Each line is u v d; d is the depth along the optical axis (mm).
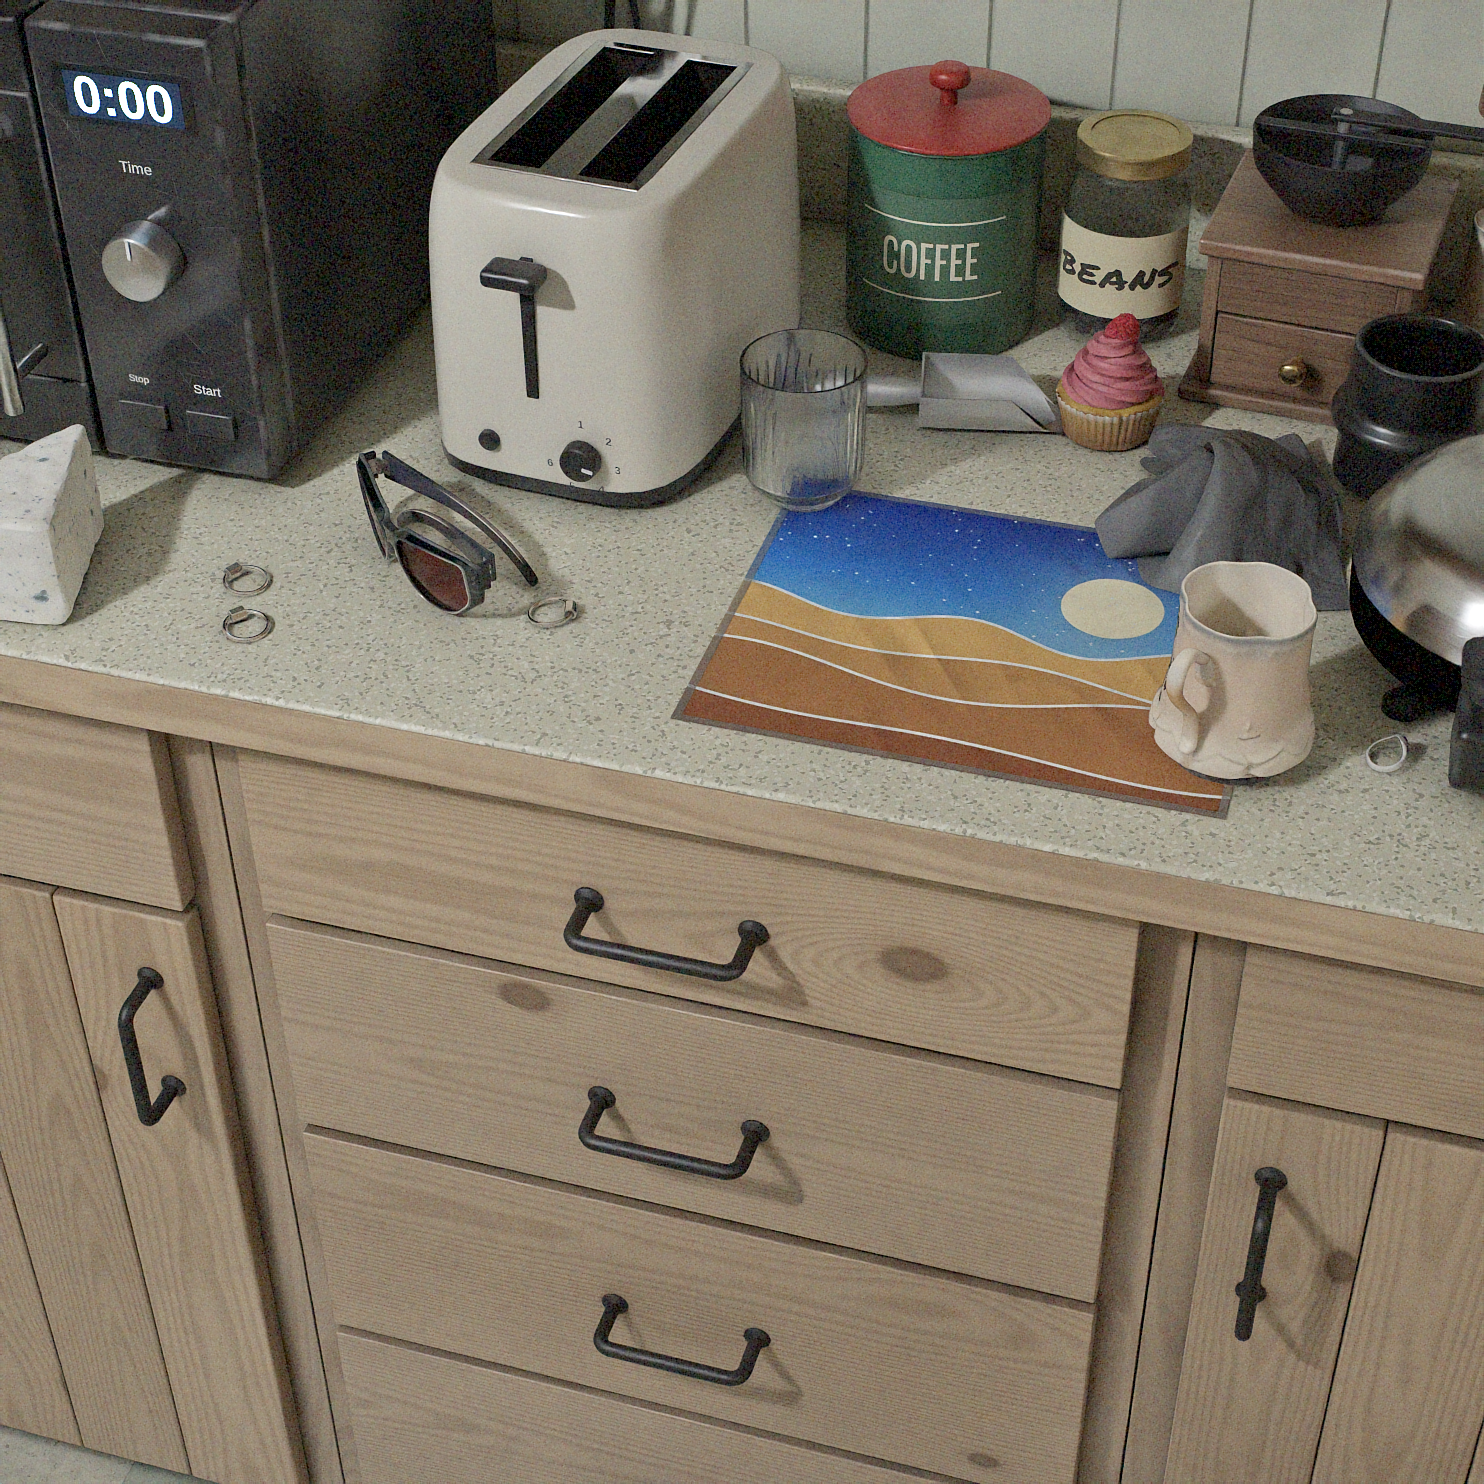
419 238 1651
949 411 1542
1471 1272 1392
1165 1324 1523
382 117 1562
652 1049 1479
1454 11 1592
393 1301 1710
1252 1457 1544
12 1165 1745
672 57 1548
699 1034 1459
